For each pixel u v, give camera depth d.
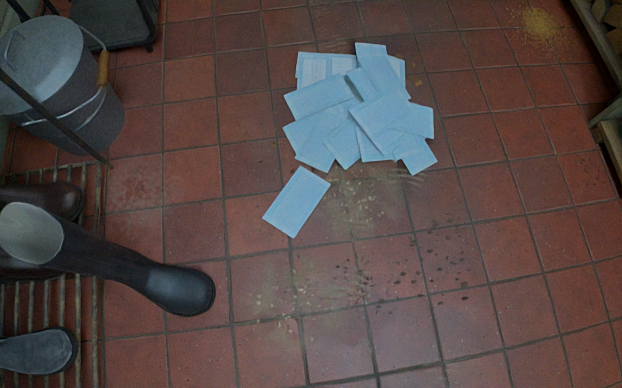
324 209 0.909
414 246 0.881
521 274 0.860
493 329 0.816
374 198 0.920
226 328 0.812
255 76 1.040
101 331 0.804
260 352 0.797
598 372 0.780
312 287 0.845
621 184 0.945
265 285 0.846
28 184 0.786
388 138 0.920
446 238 0.887
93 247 0.600
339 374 0.783
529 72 1.064
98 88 0.819
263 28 1.103
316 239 0.884
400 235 0.890
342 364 0.790
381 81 0.981
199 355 0.792
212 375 0.779
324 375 0.782
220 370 0.782
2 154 0.944
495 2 1.161
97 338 0.798
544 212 0.916
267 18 1.115
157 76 1.038
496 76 1.055
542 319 0.824
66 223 0.547
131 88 1.024
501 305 0.836
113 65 1.052
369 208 0.911
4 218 0.519
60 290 0.773
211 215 0.900
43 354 0.678
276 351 0.798
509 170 0.953
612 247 0.884
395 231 0.893
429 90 1.033
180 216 0.898
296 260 0.866
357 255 0.872
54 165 0.940
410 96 1.025
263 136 0.976
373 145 0.920
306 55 1.055
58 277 0.777
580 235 0.894
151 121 0.987
